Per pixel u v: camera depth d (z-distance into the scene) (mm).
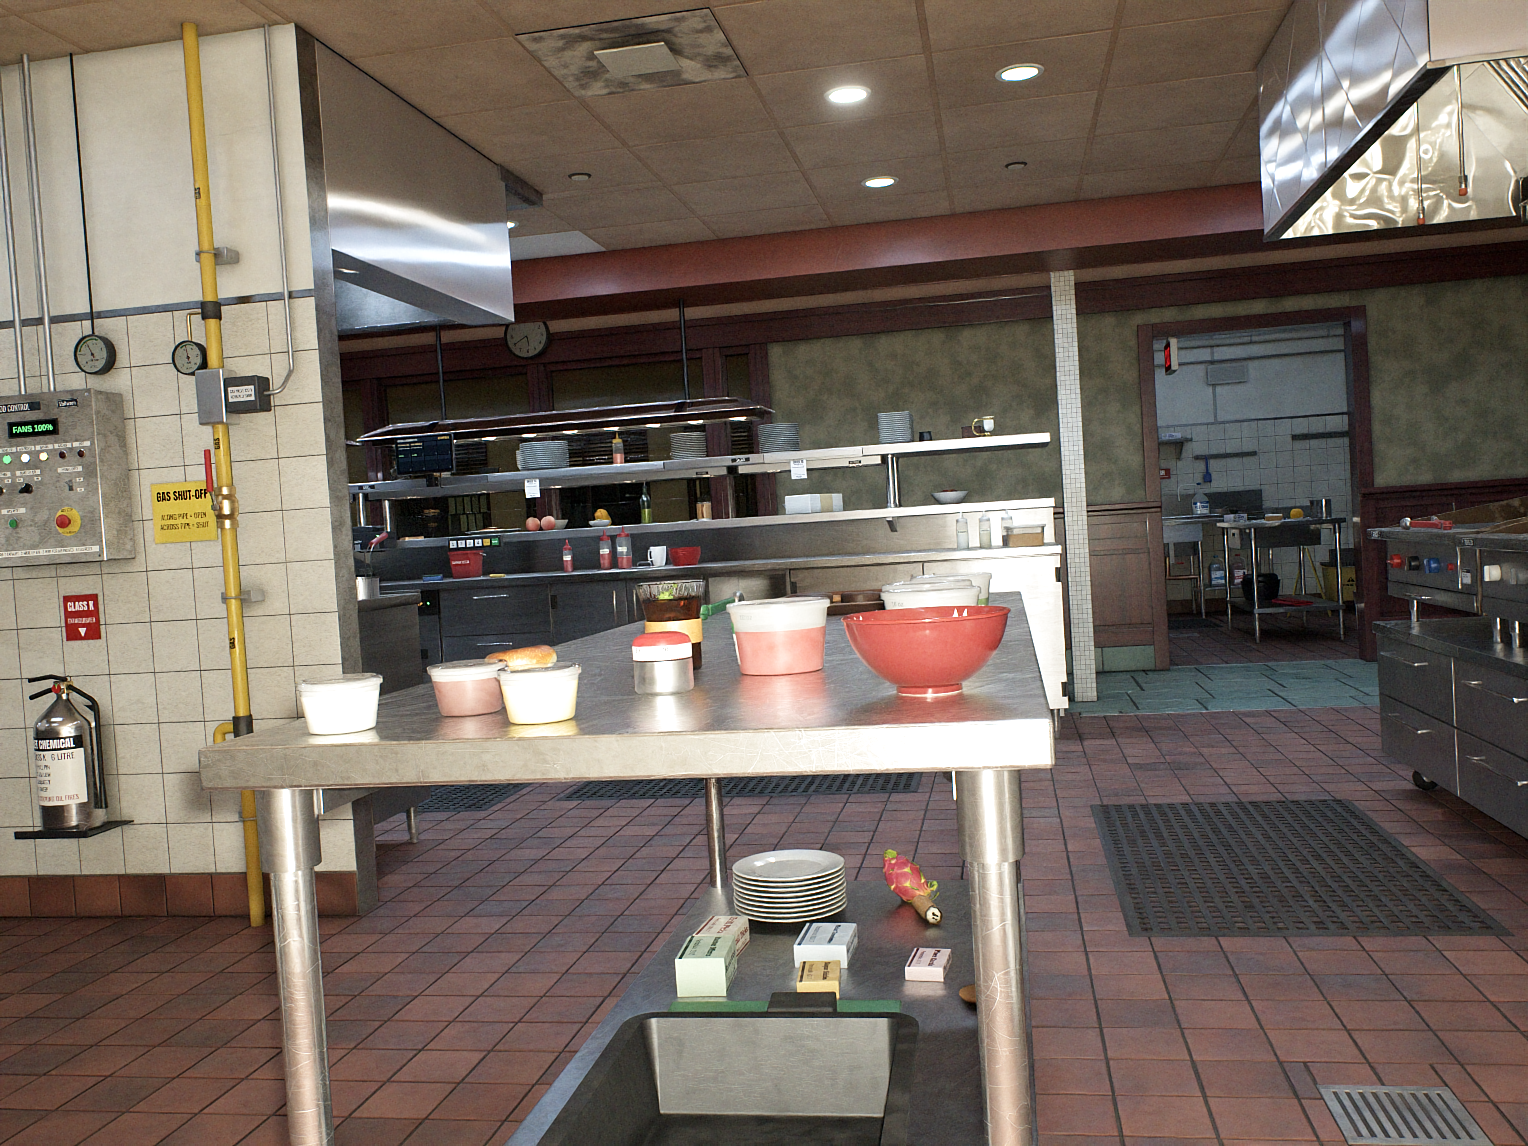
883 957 2340
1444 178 4570
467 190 4961
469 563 6786
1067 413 7192
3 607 4026
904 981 2211
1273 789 4755
